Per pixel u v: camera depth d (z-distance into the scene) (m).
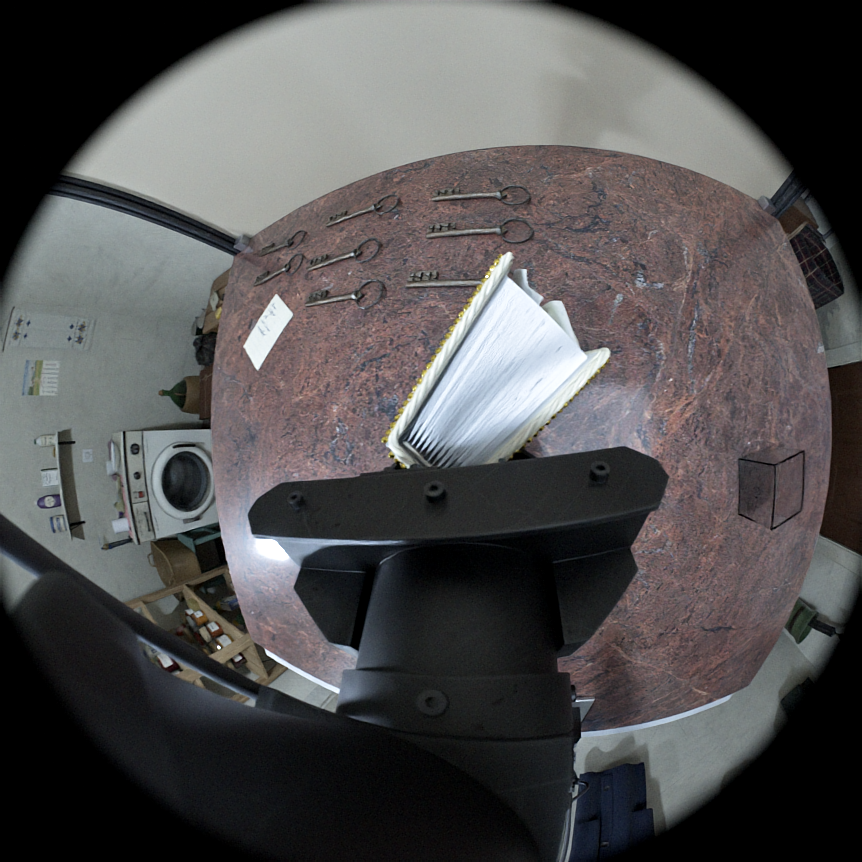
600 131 0.171
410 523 0.057
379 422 0.349
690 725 0.288
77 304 0.536
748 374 0.183
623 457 0.058
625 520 0.061
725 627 0.183
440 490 0.060
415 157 0.302
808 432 0.126
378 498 0.065
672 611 0.227
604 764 0.336
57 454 0.516
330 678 0.425
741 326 0.179
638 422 0.249
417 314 0.326
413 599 0.059
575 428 0.274
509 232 0.281
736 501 0.197
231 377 0.457
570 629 0.055
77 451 0.732
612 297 0.248
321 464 0.383
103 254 0.407
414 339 0.329
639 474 0.052
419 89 0.153
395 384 0.339
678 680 0.204
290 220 0.405
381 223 0.338
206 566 1.721
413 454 0.121
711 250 0.178
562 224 0.257
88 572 0.662
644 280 0.230
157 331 1.300
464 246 0.301
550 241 0.265
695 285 0.202
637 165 0.193
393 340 0.338
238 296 0.454
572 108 0.145
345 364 0.362
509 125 0.213
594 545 0.068
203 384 1.461
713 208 0.153
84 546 0.688
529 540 0.067
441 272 0.313
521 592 0.059
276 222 0.420
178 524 1.124
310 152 0.255
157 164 0.118
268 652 0.501
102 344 0.855
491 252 0.291
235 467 0.461
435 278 0.311
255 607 0.484
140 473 0.913
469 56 0.086
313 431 0.385
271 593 0.453
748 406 0.186
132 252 0.540
